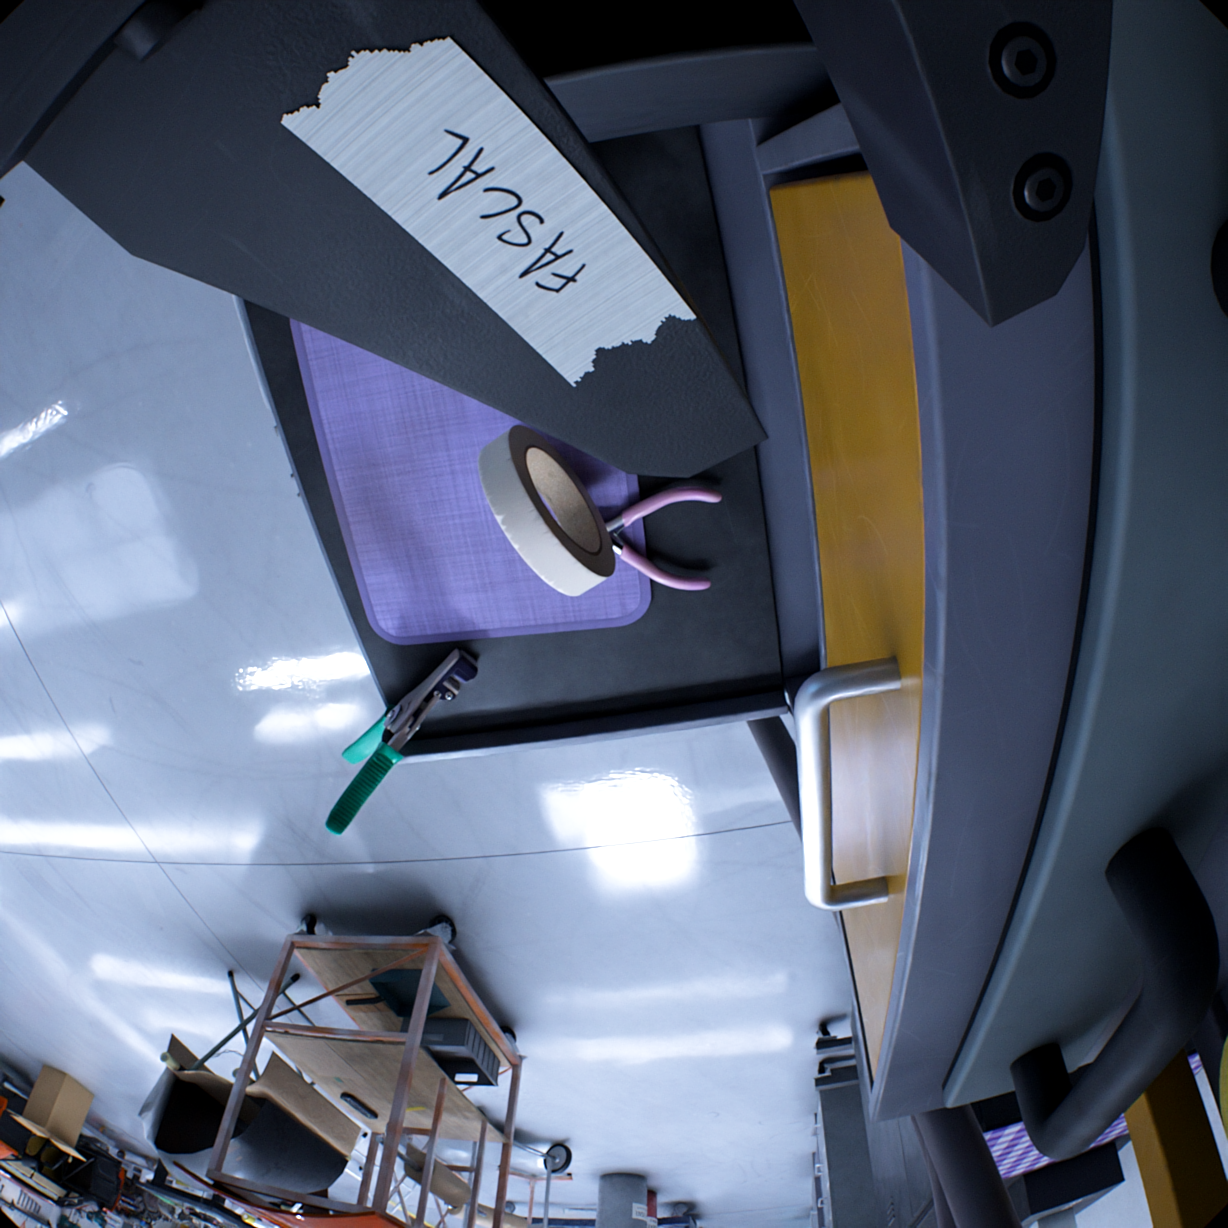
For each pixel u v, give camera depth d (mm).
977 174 56
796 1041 2697
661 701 624
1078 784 156
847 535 251
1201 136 80
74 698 1934
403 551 558
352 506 541
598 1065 2836
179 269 50
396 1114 1608
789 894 2180
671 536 549
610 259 59
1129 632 134
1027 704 161
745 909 2220
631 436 77
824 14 55
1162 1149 218
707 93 165
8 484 1565
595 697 624
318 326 59
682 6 207
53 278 1288
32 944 2924
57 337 1366
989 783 174
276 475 1555
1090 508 134
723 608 577
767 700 608
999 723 164
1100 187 95
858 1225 2133
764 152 230
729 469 521
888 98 57
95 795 2160
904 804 214
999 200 58
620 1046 2729
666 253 447
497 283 59
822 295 209
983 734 165
